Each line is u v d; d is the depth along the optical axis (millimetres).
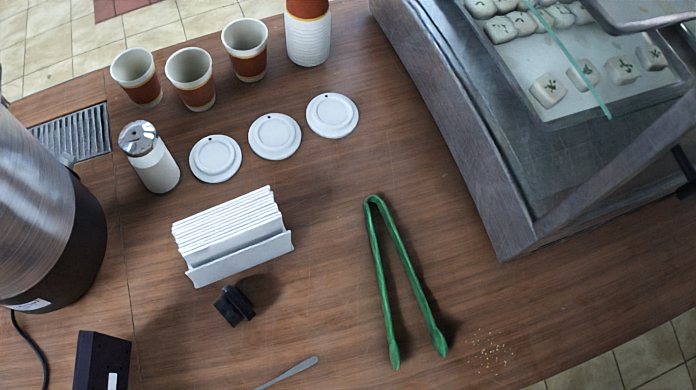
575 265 444
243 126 684
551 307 437
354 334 513
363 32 692
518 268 473
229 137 683
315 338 526
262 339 546
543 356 419
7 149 420
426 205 548
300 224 594
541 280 455
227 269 563
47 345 629
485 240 502
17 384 616
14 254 462
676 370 848
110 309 624
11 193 427
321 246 573
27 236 467
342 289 541
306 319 540
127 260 648
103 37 2190
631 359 931
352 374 494
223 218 499
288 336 538
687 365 835
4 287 498
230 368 543
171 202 667
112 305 626
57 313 646
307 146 638
